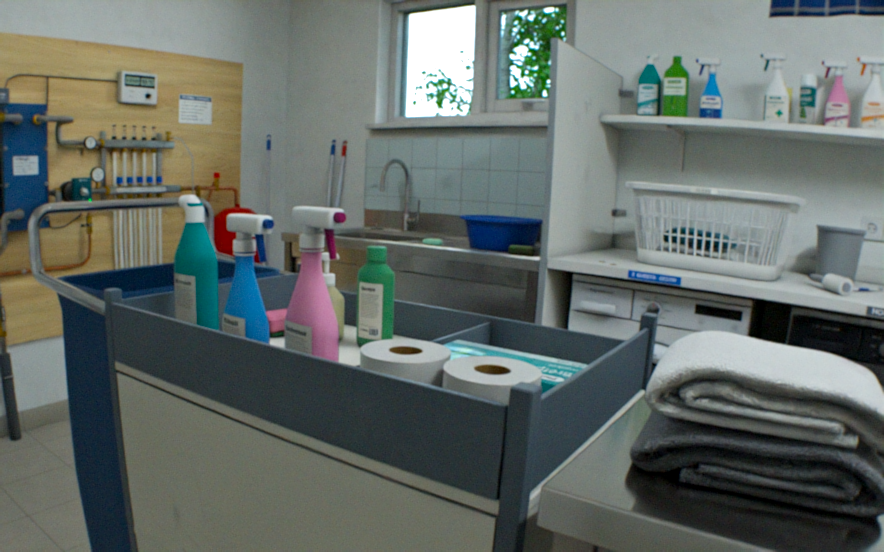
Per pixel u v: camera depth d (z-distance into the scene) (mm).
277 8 3394
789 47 2005
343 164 3373
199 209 984
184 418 909
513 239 2437
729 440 487
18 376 2583
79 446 1249
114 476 1162
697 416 501
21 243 2486
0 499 2021
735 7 2092
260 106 3453
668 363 537
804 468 460
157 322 906
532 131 2720
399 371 723
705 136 2272
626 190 2513
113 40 2650
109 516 1218
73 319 1169
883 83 1826
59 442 2550
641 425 648
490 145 2851
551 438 644
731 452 498
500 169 2842
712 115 2107
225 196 3363
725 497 485
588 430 752
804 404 460
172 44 2911
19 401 2602
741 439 485
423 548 674
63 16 2424
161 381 928
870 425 440
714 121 2009
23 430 2626
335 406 712
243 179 3460
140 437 1004
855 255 1834
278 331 1208
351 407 697
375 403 676
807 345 1620
